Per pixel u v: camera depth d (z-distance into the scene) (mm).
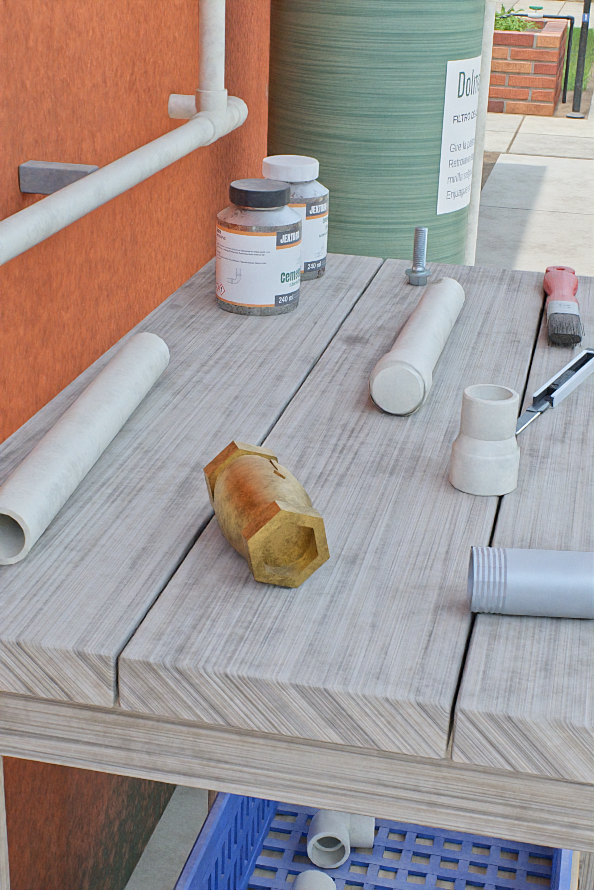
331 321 1138
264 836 1371
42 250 1249
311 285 1235
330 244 1685
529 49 7439
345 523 786
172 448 879
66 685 658
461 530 782
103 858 1638
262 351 1061
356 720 630
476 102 1704
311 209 1224
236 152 1864
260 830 1348
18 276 1204
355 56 1595
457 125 1665
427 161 1654
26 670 660
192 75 1631
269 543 711
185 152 1343
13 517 715
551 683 636
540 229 5095
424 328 1014
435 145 1652
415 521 791
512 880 1330
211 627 673
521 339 1111
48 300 1277
